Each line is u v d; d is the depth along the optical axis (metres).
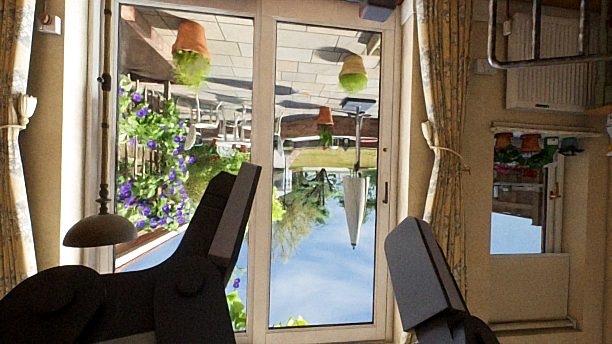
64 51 1.363
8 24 1.205
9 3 1.204
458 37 1.542
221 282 0.052
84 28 1.493
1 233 1.222
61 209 1.371
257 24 1.717
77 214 1.479
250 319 1.732
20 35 1.214
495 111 1.722
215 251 0.057
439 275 0.082
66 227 1.406
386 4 0.330
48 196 1.360
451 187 1.519
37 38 1.345
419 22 1.517
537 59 1.132
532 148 1.760
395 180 1.797
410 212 1.645
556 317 1.904
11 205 1.214
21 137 1.340
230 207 0.067
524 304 1.862
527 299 1.865
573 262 1.907
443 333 0.075
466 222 1.701
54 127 1.360
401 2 1.750
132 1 1.617
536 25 1.134
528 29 1.638
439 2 1.512
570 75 1.685
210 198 0.071
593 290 1.846
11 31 1.212
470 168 1.599
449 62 1.512
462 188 1.551
